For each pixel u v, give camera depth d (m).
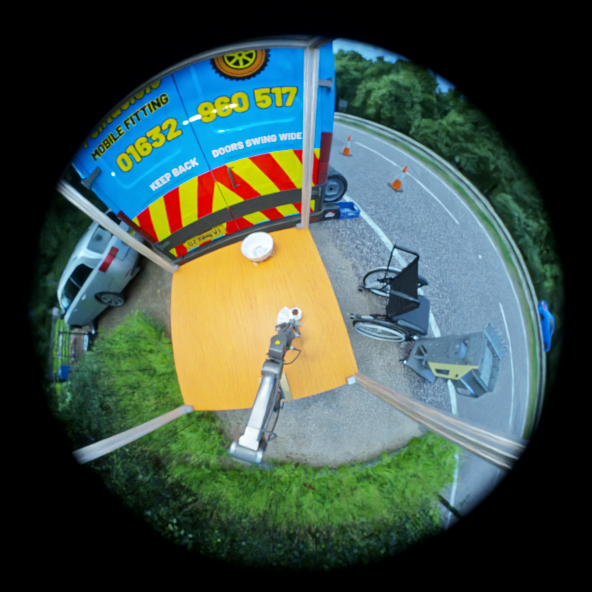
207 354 0.693
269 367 0.430
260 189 0.939
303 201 0.670
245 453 0.213
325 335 0.725
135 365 1.174
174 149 0.343
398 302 0.954
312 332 0.730
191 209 0.838
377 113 7.159
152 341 1.436
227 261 0.844
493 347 0.477
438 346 0.998
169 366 1.160
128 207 0.446
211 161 0.551
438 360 0.907
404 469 0.747
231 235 1.321
